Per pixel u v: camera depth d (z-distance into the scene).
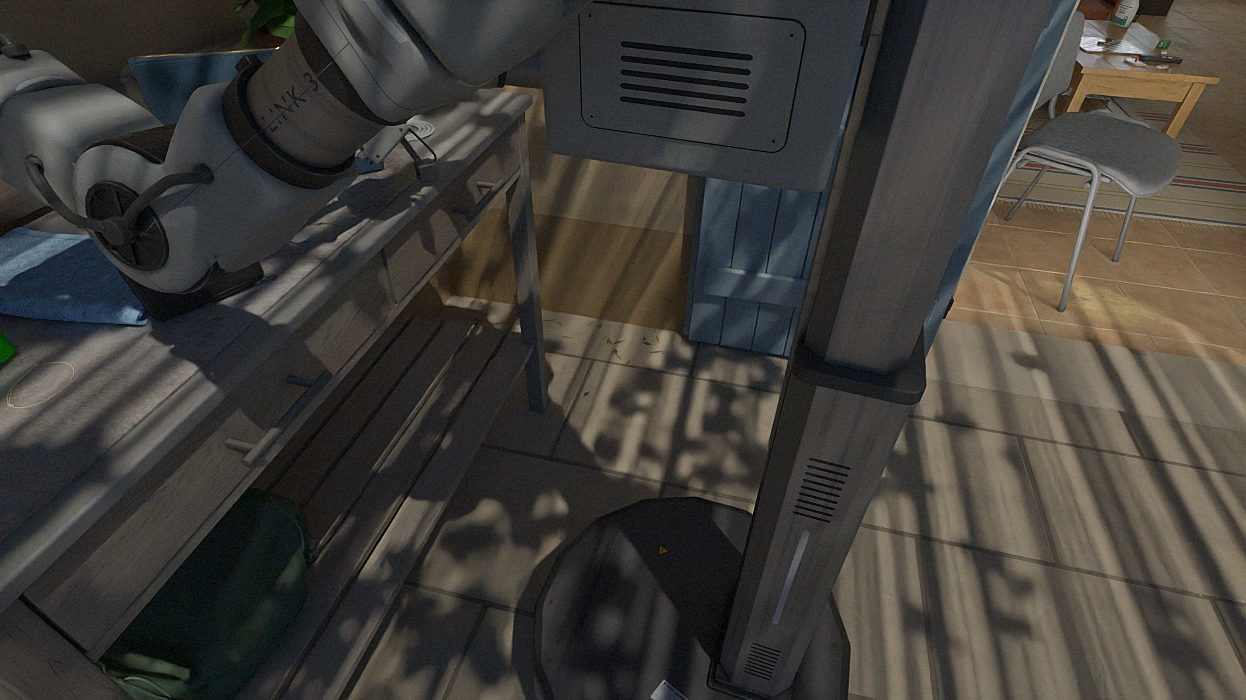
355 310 0.841
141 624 0.950
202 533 0.656
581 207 1.878
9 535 0.487
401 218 0.884
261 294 0.731
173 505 0.610
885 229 0.479
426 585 1.389
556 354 1.985
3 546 0.482
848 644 1.041
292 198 0.350
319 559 1.155
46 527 0.496
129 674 0.882
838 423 0.591
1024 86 1.361
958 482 1.623
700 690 0.982
